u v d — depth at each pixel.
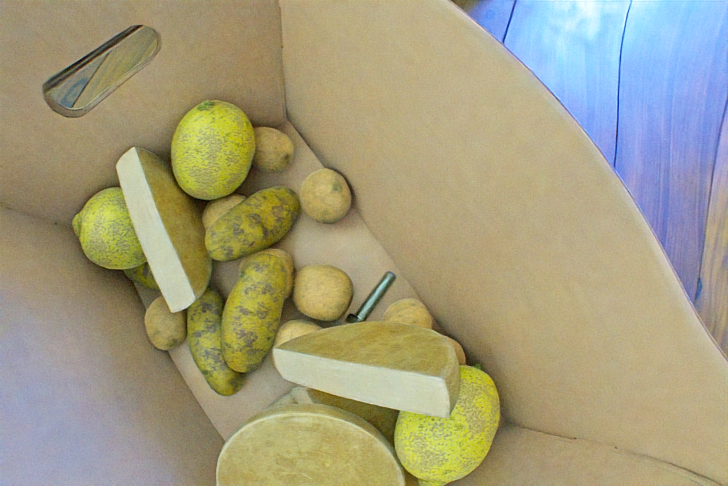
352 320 0.338
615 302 0.162
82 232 0.265
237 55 0.283
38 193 0.242
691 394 0.136
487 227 0.224
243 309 0.293
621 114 0.407
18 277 0.211
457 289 0.294
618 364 0.177
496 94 0.160
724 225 0.382
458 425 0.237
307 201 0.339
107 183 0.296
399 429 0.257
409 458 0.245
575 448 0.237
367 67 0.228
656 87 0.418
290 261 0.338
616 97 0.412
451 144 0.209
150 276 0.332
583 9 0.442
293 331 0.314
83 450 0.184
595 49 0.427
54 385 0.193
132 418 0.247
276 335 0.322
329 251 0.369
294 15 0.254
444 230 0.266
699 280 0.369
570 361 0.216
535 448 0.273
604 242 0.153
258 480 0.243
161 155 0.321
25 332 0.195
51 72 0.189
